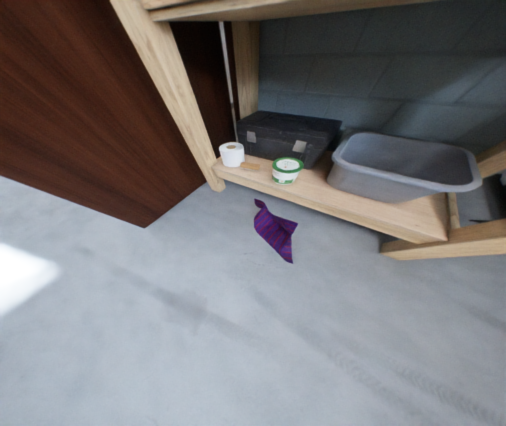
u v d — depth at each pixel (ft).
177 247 2.147
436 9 1.086
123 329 1.561
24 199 3.007
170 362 1.384
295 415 1.160
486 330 1.422
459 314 1.508
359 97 1.705
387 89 1.545
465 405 1.152
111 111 1.306
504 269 1.756
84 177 1.398
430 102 1.486
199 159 2.056
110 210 1.763
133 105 1.409
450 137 1.634
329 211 1.763
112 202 1.732
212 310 1.632
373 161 1.884
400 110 1.636
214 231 2.294
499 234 1.007
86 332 1.560
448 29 1.128
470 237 1.147
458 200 2.456
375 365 1.310
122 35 1.128
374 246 2.015
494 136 1.478
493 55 1.134
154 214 2.366
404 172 1.792
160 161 1.954
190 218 2.482
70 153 1.239
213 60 1.809
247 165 1.973
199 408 1.204
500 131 1.433
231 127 2.773
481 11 1.022
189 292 1.759
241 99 2.100
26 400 1.276
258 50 1.674
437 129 1.628
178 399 1.240
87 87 1.125
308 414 1.160
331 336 1.447
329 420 1.138
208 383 1.289
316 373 1.296
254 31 1.501
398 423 1.115
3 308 1.744
